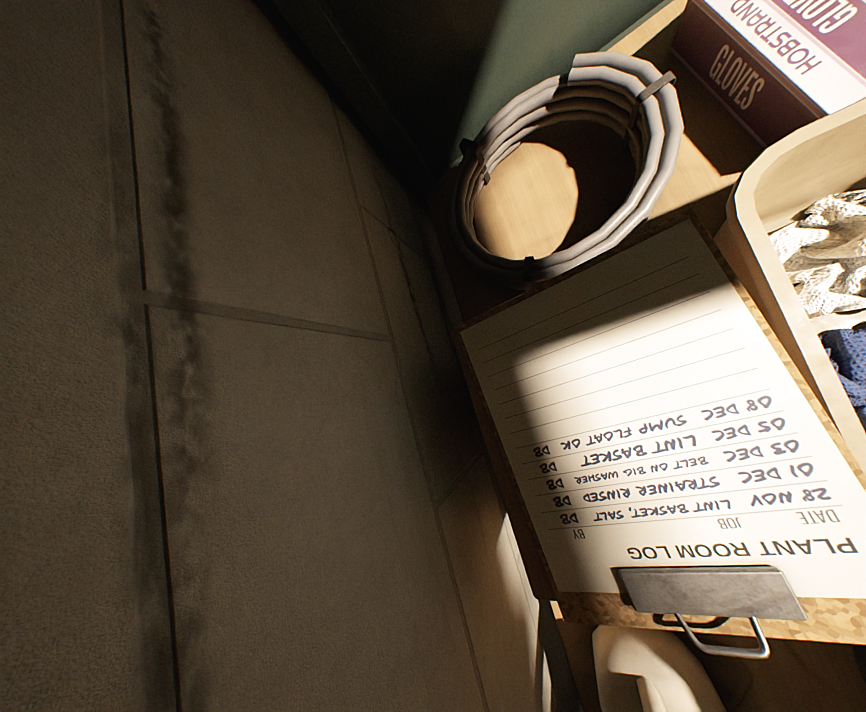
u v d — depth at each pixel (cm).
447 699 19.8
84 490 8.7
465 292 49.2
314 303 20.7
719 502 17.9
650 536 19.6
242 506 12.4
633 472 20.2
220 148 17.6
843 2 24.2
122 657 8.3
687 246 18.9
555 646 45.1
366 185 36.7
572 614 22.1
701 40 31.1
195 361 12.6
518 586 39.0
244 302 15.6
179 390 11.7
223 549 11.3
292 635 12.5
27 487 7.9
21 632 7.1
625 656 31.6
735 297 17.7
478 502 36.0
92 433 9.2
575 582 22.0
